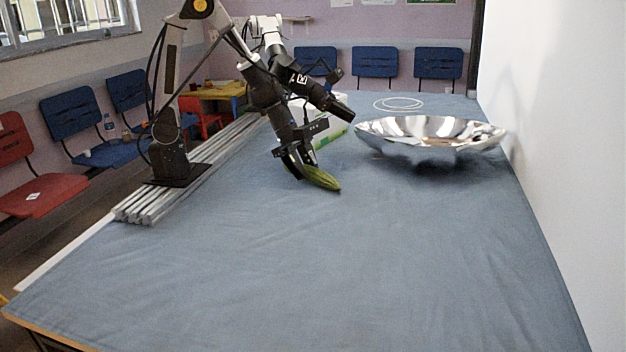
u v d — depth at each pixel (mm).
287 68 880
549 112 664
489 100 1247
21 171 2004
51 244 2089
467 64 3137
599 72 466
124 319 514
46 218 2196
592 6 483
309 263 619
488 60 1293
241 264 624
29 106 2005
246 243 678
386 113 1369
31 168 1983
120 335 486
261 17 1034
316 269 604
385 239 669
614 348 364
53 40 2193
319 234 694
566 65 586
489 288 538
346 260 621
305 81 902
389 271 590
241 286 574
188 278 595
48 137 2168
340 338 475
